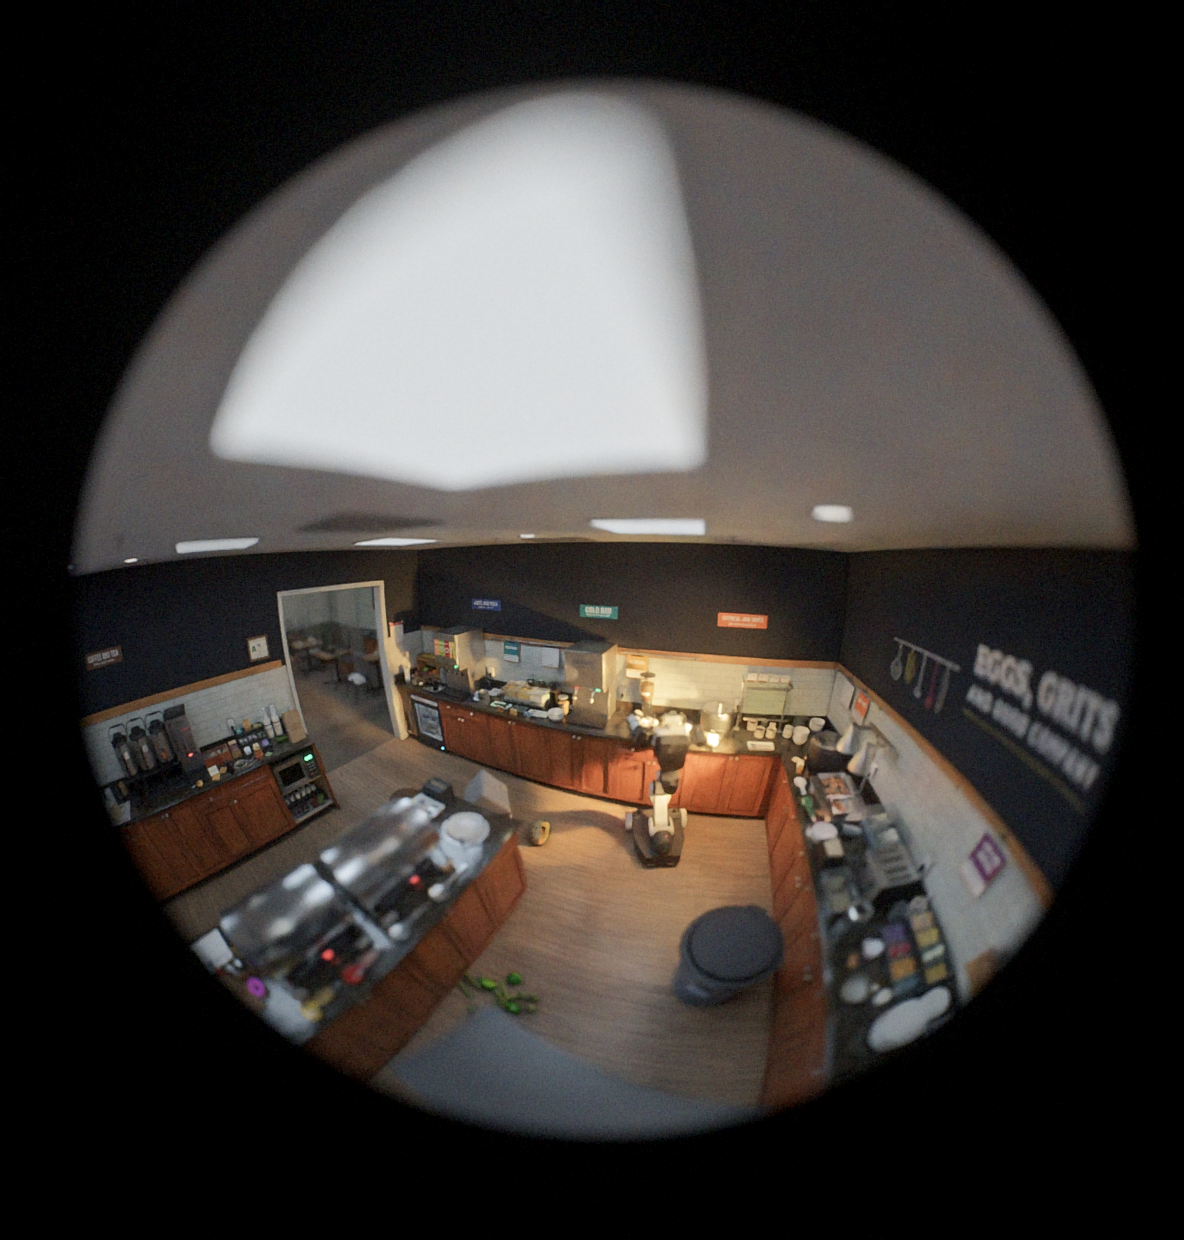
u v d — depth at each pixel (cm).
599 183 6.2
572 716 332.8
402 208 5.1
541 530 217.8
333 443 35.5
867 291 10.0
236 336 7.3
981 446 21.0
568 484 85.5
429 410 33.2
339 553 298.9
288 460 37.4
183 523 42.7
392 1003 47.0
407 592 411.2
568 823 279.1
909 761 128.5
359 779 288.0
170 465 15.4
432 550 414.3
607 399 34.7
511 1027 34.3
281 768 177.6
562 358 25.5
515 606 382.0
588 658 304.1
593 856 236.0
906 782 124.7
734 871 206.1
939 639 121.3
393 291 12.1
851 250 7.1
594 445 51.9
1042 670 41.5
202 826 72.8
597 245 11.3
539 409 37.1
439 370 24.7
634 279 14.6
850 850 123.5
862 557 232.9
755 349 22.3
